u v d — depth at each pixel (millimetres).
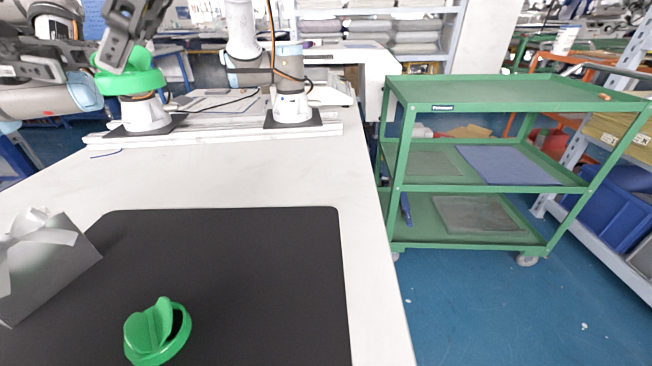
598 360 960
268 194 535
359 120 898
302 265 376
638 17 2849
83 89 389
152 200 525
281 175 598
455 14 3074
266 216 470
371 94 1505
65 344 291
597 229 1282
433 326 1076
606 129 1141
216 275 365
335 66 1621
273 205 503
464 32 2925
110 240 427
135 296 340
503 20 2841
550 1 5591
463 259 1364
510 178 1092
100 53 239
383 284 352
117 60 241
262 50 709
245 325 305
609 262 1197
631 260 1127
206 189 555
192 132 733
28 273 316
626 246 1159
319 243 412
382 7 2795
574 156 1382
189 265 380
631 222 1135
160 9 256
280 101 746
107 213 487
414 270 1312
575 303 1148
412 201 1526
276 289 344
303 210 483
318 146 726
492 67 3116
